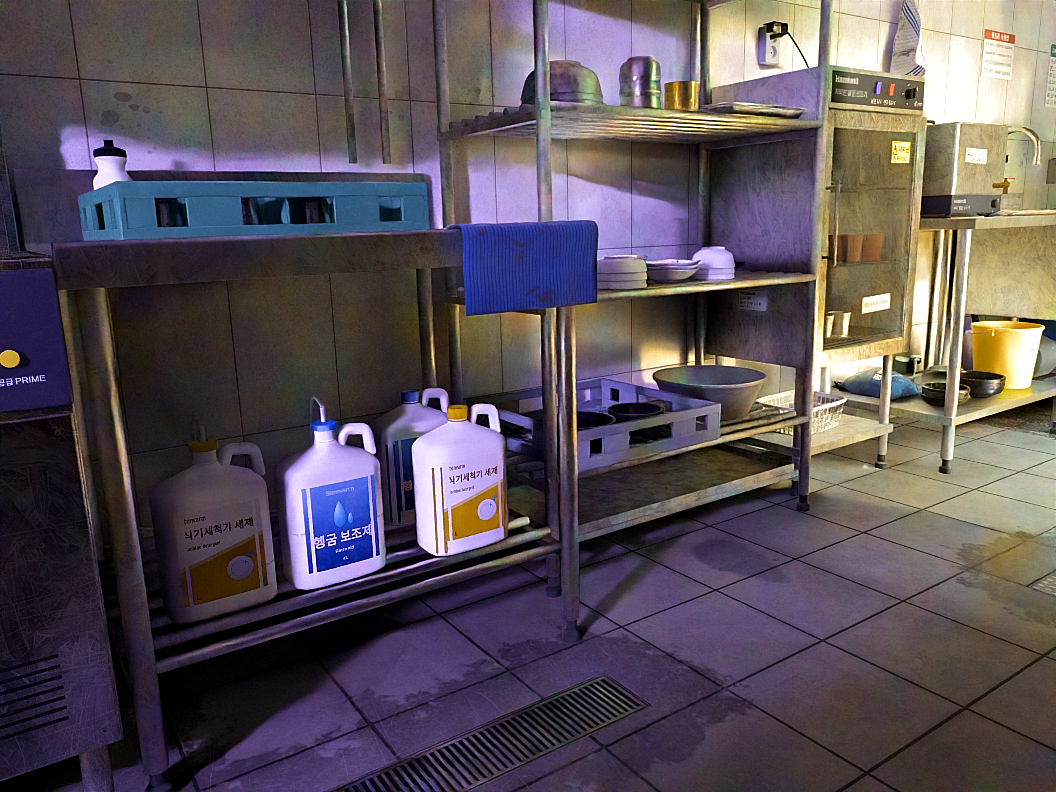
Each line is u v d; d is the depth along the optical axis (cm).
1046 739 136.3
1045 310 325.3
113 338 175.3
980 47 345.3
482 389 230.9
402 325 213.6
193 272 114.7
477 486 165.0
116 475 116.1
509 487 234.9
